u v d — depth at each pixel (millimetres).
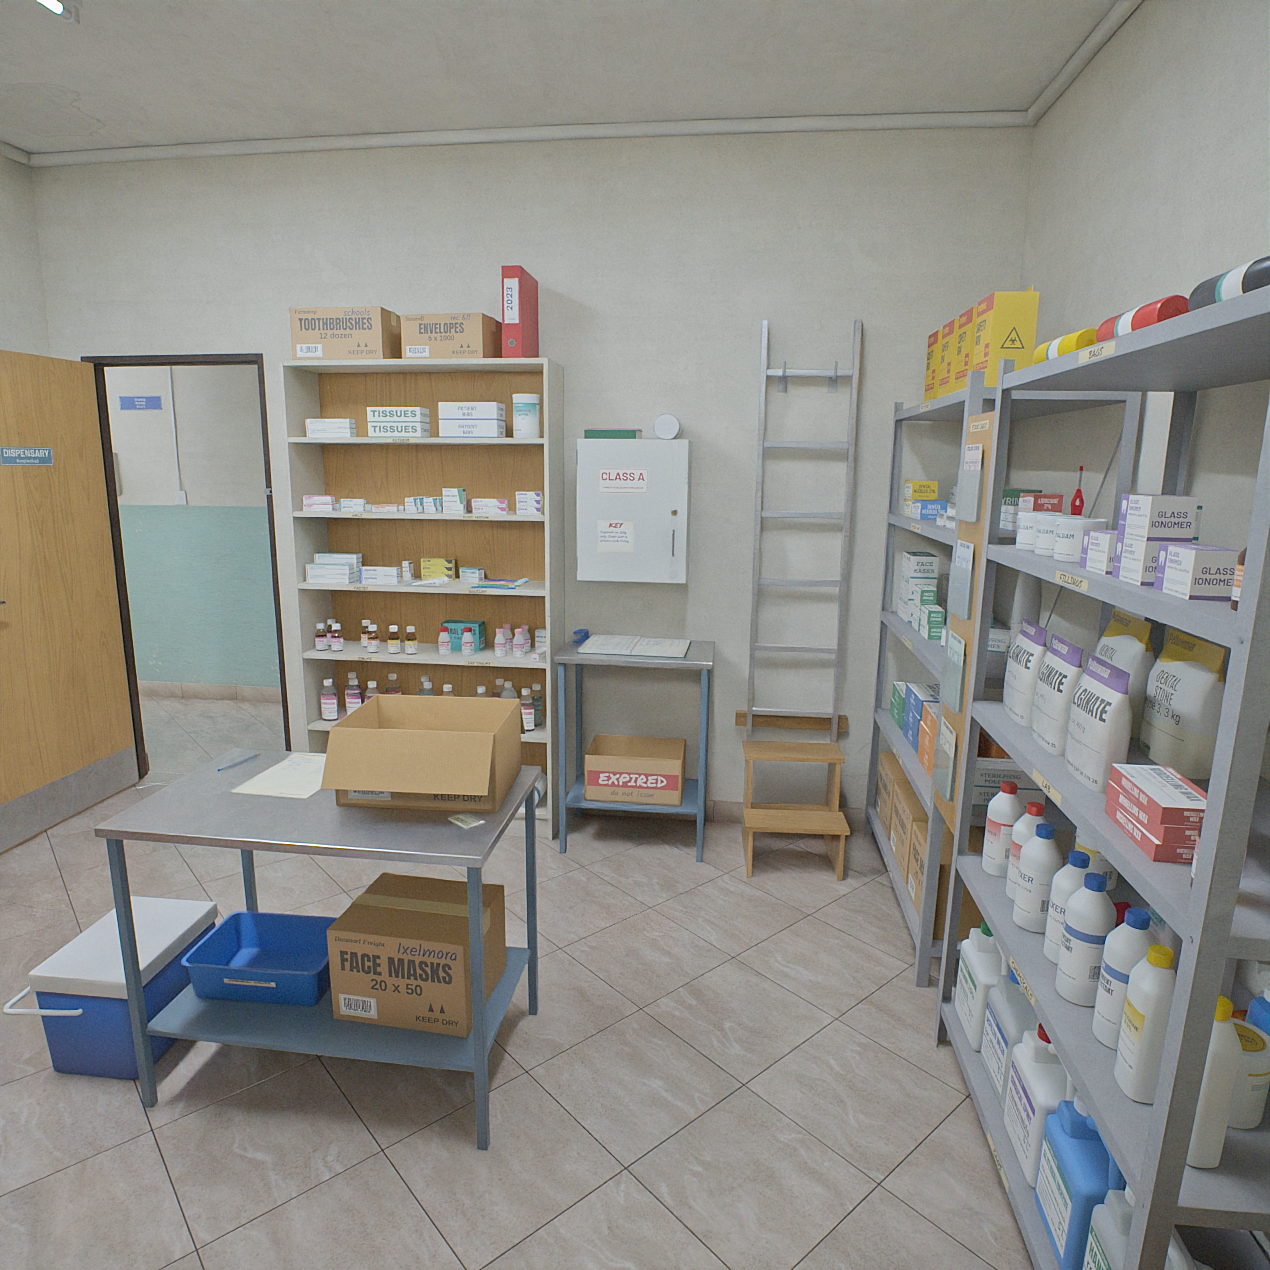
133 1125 1953
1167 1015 1265
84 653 3681
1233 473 1749
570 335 3391
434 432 3517
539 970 2604
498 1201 1772
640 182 3242
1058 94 2758
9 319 3464
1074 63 2555
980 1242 1681
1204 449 1864
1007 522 2519
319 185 3396
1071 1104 1549
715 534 3478
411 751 1914
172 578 5413
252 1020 2023
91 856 3300
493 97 2961
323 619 3658
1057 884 1662
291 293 3499
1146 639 1765
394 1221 1718
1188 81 1958
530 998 2378
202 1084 2092
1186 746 1561
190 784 2106
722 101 2975
